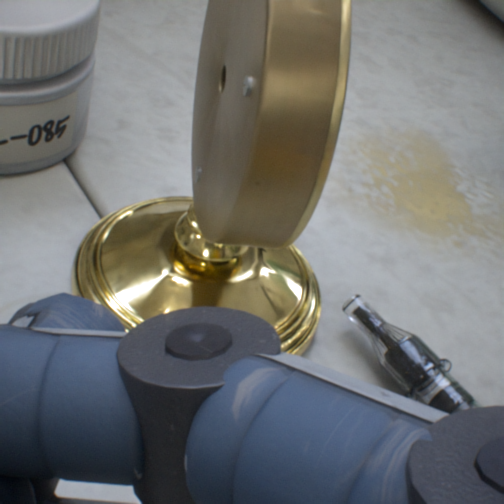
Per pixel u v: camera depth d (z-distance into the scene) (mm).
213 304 216
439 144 319
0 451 91
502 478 68
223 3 200
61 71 242
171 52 325
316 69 163
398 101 335
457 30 391
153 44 326
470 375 238
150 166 274
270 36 161
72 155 270
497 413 77
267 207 175
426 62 363
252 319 95
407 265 266
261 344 90
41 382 90
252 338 91
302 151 167
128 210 240
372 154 304
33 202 250
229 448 81
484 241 283
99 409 88
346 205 281
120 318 213
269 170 168
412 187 296
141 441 88
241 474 80
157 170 273
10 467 92
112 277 220
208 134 205
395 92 339
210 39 212
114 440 88
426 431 75
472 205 296
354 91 333
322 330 238
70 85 247
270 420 80
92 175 264
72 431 88
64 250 239
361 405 79
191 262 221
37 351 92
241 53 179
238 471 80
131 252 223
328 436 76
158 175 271
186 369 86
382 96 335
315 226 270
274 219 178
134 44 323
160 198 248
